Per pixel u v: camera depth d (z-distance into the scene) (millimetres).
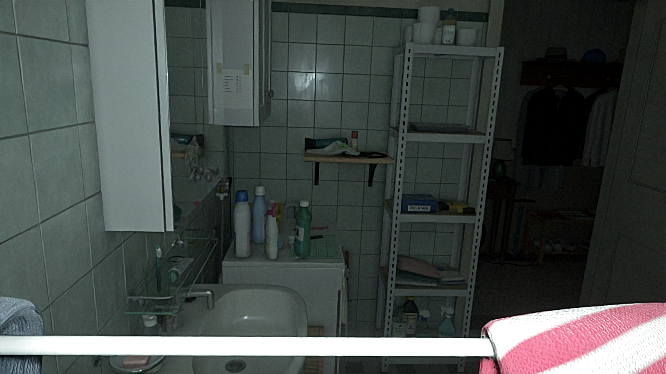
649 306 151
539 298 3422
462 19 2318
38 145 709
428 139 2162
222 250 2158
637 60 2405
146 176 930
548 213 4130
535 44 3887
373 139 2446
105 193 934
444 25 2125
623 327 142
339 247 2020
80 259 852
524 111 3888
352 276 2636
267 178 2467
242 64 1641
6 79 630
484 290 3520
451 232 2603
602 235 2652
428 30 2062
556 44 3897
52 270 758
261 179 2467
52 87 744
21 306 137
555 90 3798
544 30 3863
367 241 2587
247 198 1854
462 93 2412
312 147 2357
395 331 2460
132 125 904
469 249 2616
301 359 1209
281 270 1834
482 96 2405
